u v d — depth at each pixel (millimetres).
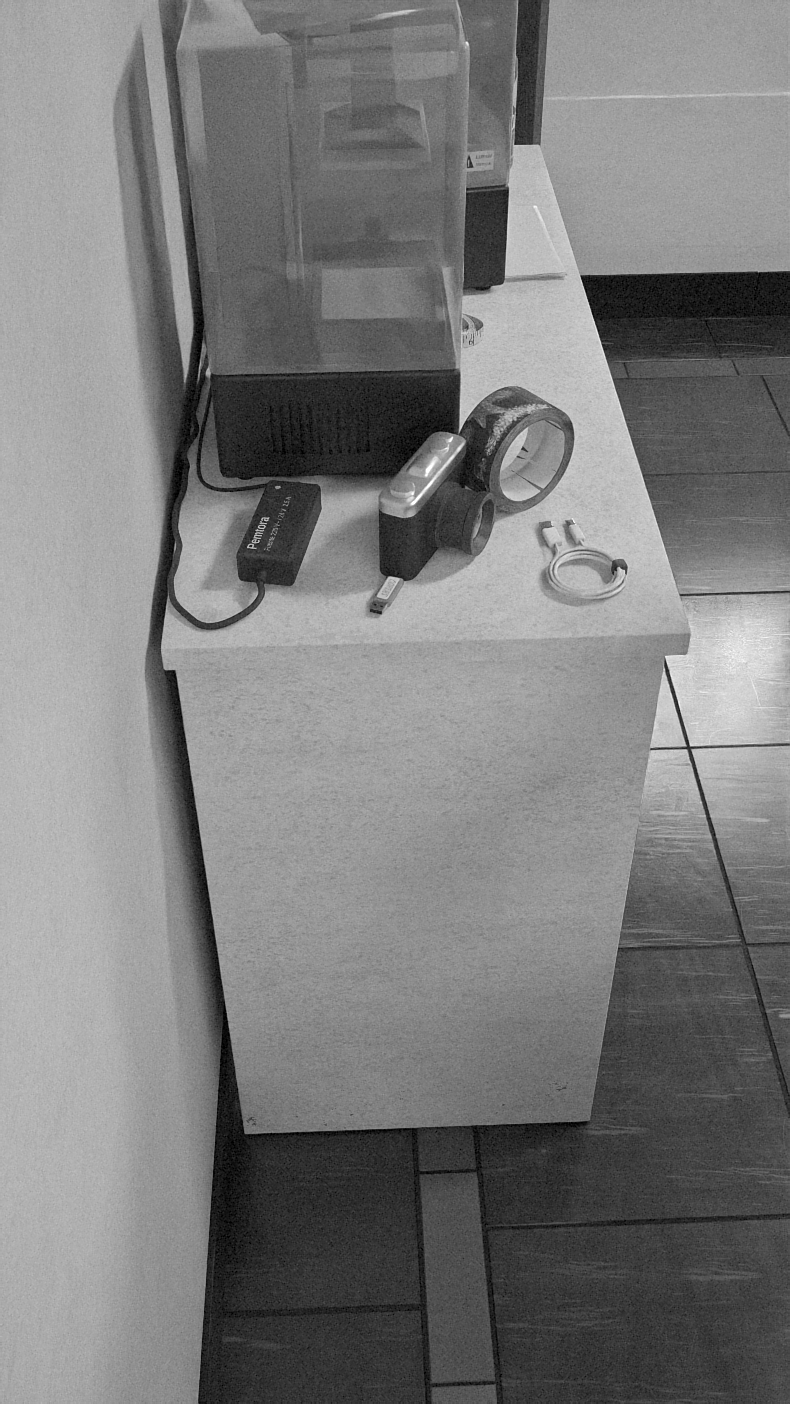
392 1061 1623
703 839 2085
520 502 1313
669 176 3119
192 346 1613
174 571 1248
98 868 955
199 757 1279
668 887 2015
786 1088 1768
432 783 1314
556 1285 1579
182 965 1367
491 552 1275
